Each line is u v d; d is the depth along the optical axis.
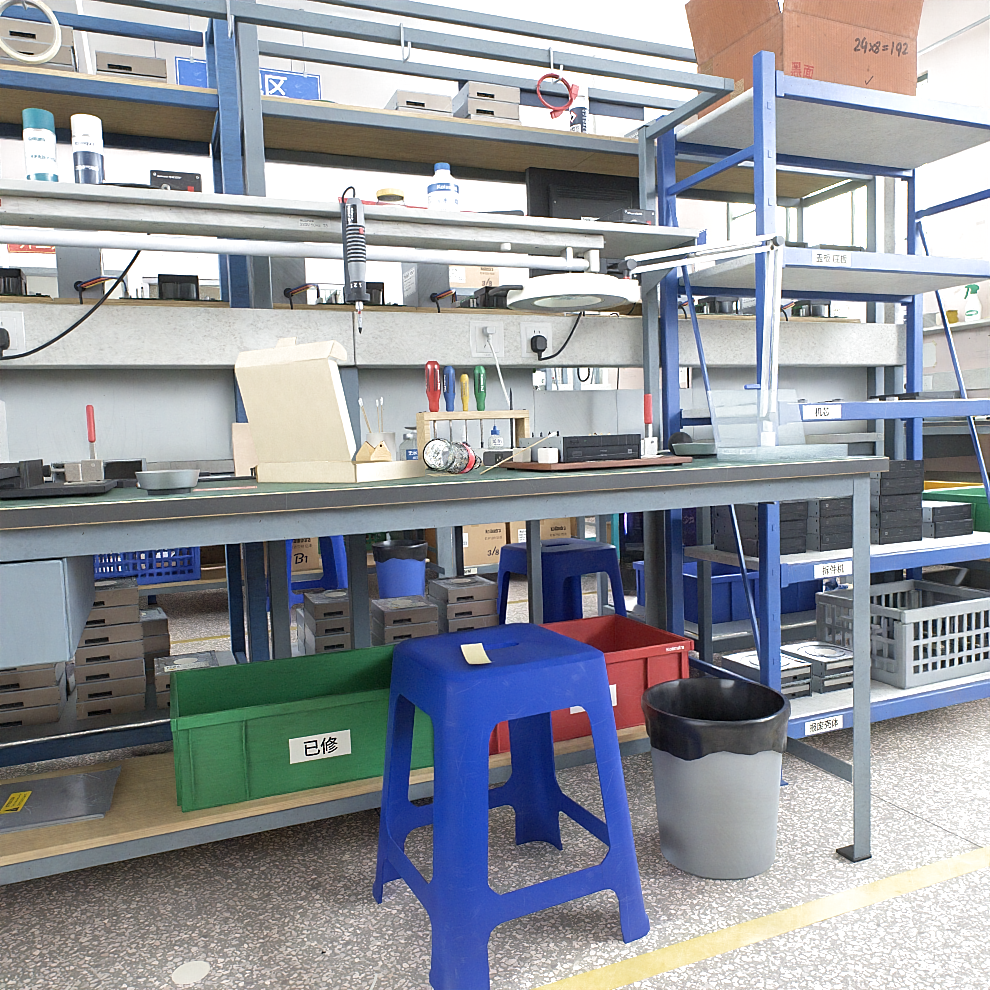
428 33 1.531
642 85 6.308
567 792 1.893
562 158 2.351
